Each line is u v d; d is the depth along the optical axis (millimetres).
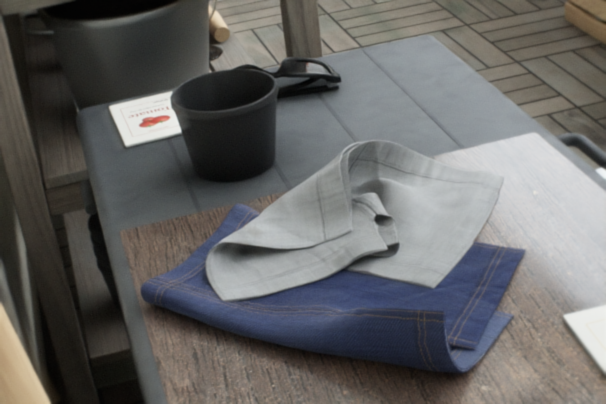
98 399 1511
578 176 966
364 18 2982
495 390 722
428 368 731
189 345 806
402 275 845
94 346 1489
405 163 1000
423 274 843
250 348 795
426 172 993
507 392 718
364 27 2918
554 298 806
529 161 1001
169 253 928
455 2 3018
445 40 2770
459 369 727
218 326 813
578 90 2414
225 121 990
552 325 777
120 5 1462
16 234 1738
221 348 799
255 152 1022
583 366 732
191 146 1026
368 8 3052
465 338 766
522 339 767
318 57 1363
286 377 760
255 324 797
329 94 1191
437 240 889
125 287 892
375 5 3068
